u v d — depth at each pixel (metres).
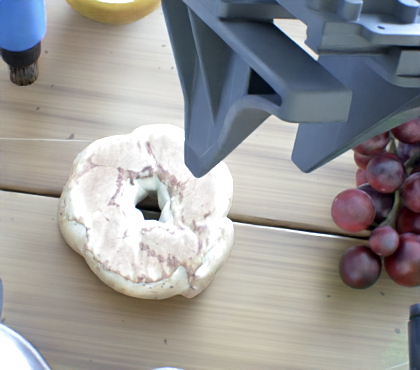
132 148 0.566
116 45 0.627
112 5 0.587
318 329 0.558
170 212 0.555
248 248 0.576
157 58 0.625
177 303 0.560
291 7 0.326
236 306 0.561
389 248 0.534
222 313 0.559
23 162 0.590
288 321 0.559
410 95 0.379
